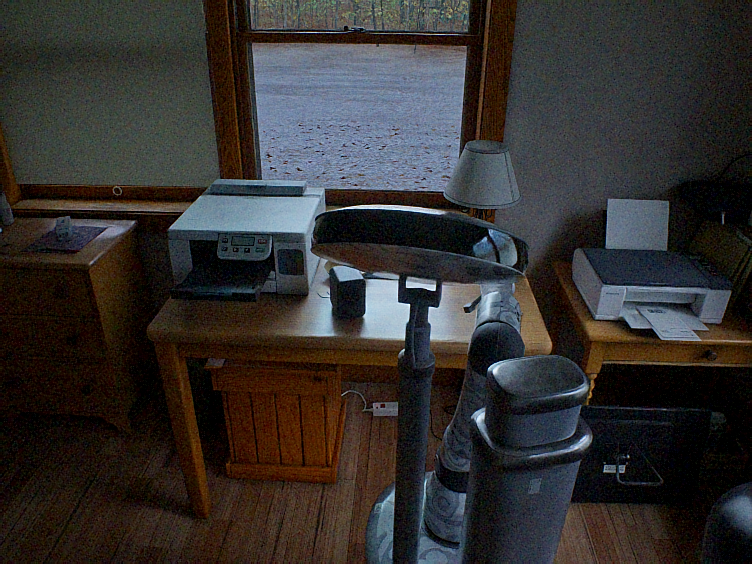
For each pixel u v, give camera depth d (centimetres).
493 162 177.7
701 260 184.3
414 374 85.7
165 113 211.0
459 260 63.3
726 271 186.0
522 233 217.7
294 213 172.3
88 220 218.2
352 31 201.4
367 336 149.7
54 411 216.6
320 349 154.3
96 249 194.6
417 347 84.7
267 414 189.6
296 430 192.2
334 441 207.7
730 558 53.4
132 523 184.0
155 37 198.5
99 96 209.0
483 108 196.9
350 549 177.4
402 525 102.1
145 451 213.1
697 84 189.2
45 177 224.9
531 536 89.1
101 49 201.1
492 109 195.2
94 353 202.1
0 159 218.4
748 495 56.2
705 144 198.3
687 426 184.3
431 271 68.1
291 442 194.9
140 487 197.6
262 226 163.0
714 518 58.0
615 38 184.1
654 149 200.2
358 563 173.0
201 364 235.8
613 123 196.9
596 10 180.5
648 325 170.9
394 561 108.3
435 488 118.6
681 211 210.3
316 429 191.5
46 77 206.5
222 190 188.3
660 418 184.0
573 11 181.1
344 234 65.1
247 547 177.3
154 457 210.5
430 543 120.6
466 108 210.2
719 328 175.4
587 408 184.2
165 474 203.3
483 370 94.8
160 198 232.4
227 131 213.2
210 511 188.4
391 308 162.6
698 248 204.5
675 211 210.4
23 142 218.5
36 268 186.0
